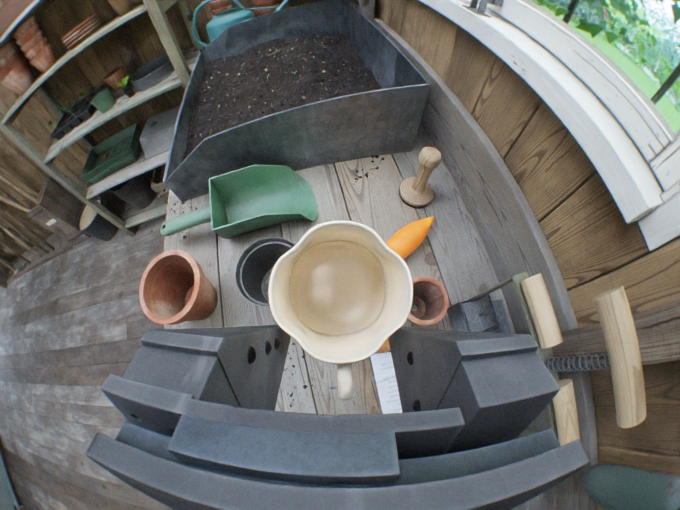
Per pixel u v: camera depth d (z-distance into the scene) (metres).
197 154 0.384
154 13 0.422
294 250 0.122
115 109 0.696
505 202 0.348
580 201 0.226
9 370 1.043
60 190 1.149
